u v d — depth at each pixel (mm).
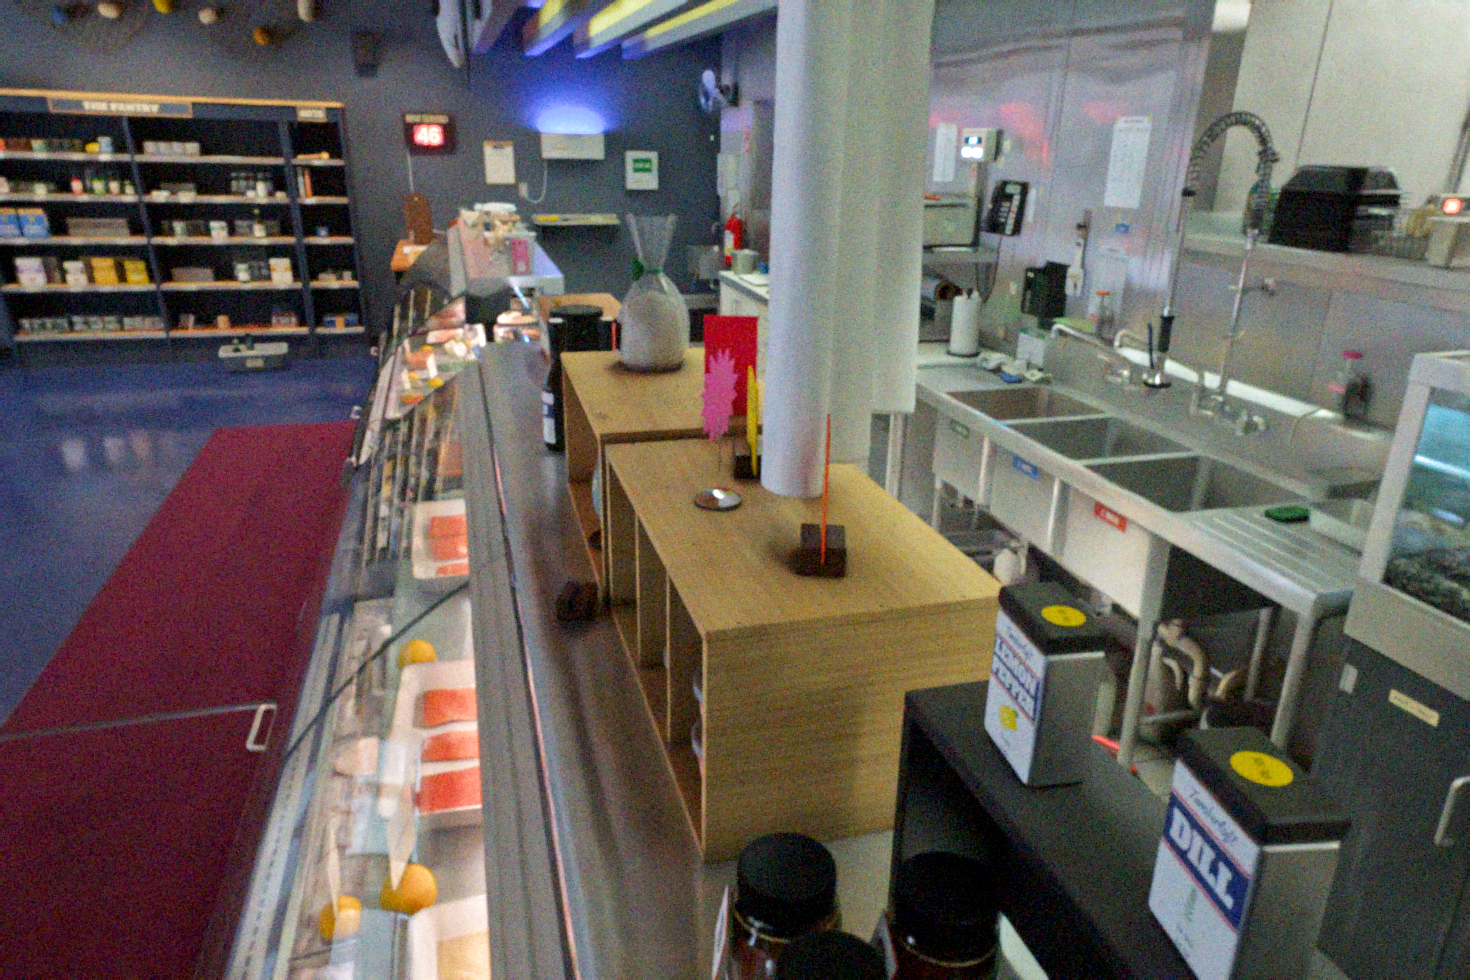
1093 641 491
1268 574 2196
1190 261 3264
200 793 2837
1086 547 2899
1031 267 4038
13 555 4355
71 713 3208
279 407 6657
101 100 7052
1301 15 3199
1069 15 3792
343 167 7921
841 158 698
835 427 844
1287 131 3329
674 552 787
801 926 508
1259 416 2956
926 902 502
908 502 4431
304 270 7766
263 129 7688
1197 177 2668
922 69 908
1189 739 405
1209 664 2889
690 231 8847
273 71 7590
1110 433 3472
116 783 2877
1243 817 370
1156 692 3102
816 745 725
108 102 7066
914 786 622
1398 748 1996
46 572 4200
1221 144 3256
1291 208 2912
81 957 2291
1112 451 3488
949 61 4697
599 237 8650
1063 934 595
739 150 8134
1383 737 2026
